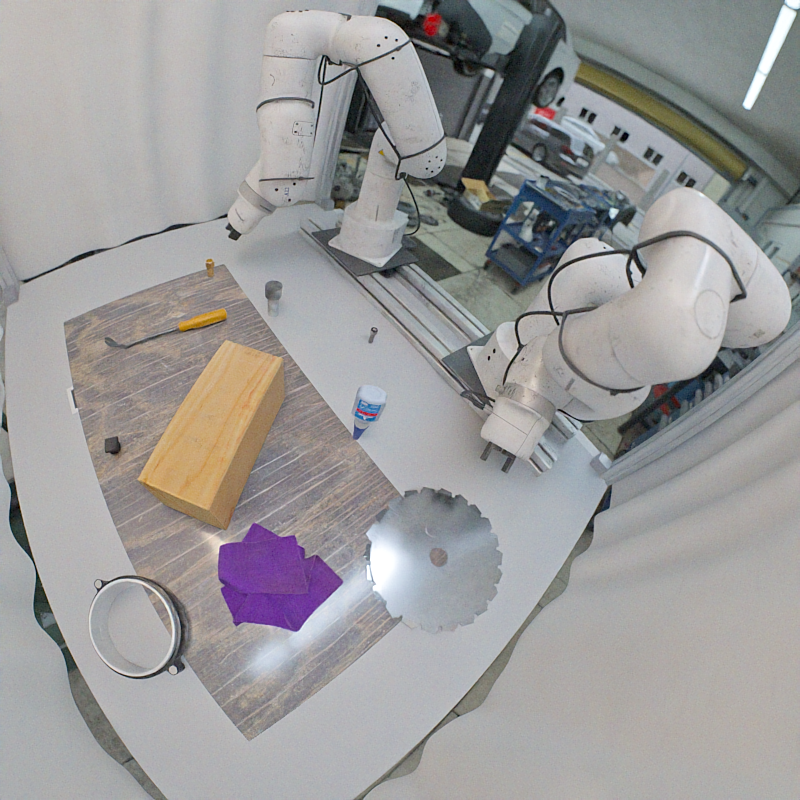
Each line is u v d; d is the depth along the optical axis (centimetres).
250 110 53.4
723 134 314.6
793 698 6.7
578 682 23.4
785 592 12.1
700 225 16.6
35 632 18.4
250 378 37.5
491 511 47.7
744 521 22.2
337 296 64.1
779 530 17.1
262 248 66.5
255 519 37.0
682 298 16.7
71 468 31.4
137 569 28.8
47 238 41.1
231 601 30.8
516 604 40.3
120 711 19.3
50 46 17.7
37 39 15.3
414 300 70.7
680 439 43.7
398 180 51.4
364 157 386.8
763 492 21.5
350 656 31.4
